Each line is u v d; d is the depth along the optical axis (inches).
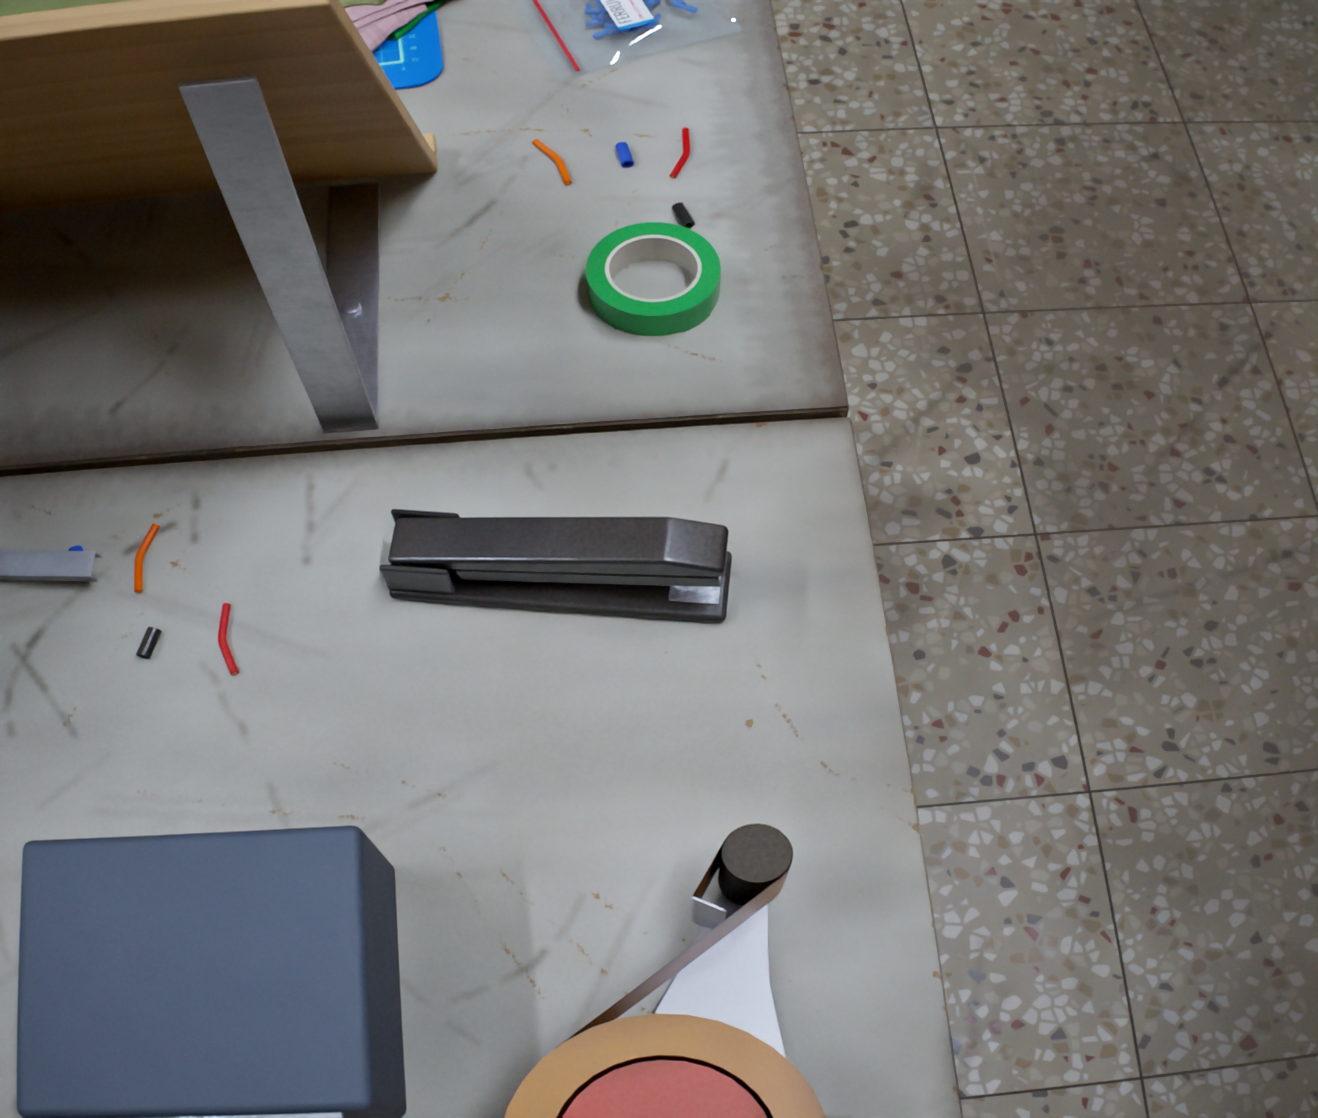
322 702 25.14
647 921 23.54
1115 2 75.88
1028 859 56.25
